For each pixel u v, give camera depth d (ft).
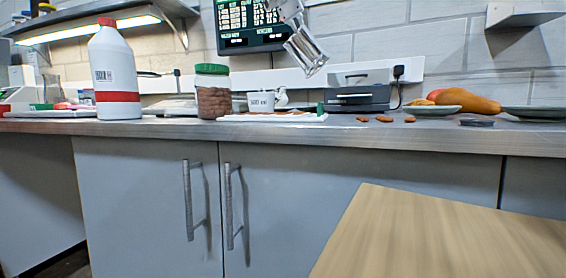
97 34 1.581
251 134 1.097
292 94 3.357
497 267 0.436
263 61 3.435
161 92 3.985
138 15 3.291
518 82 2.495
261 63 3.451
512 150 0.770
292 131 1.021
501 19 2.439
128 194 1.653
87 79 4.810
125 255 1.760
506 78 2.524
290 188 1.211
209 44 3.711
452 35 2.624
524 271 0.422
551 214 0.860
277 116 1.273
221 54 3.353
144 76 3.665
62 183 3.708
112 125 1.414
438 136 0.833
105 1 3.178
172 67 4.037
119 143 1.608
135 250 1.713
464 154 0.925
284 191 1.226
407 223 0.589
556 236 0.523
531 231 0.551
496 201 0.914
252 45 3.161
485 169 0.910
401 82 2.704
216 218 1.415
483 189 0.923
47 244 3.530
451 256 0.468
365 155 1.052
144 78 4.065
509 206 0.903
